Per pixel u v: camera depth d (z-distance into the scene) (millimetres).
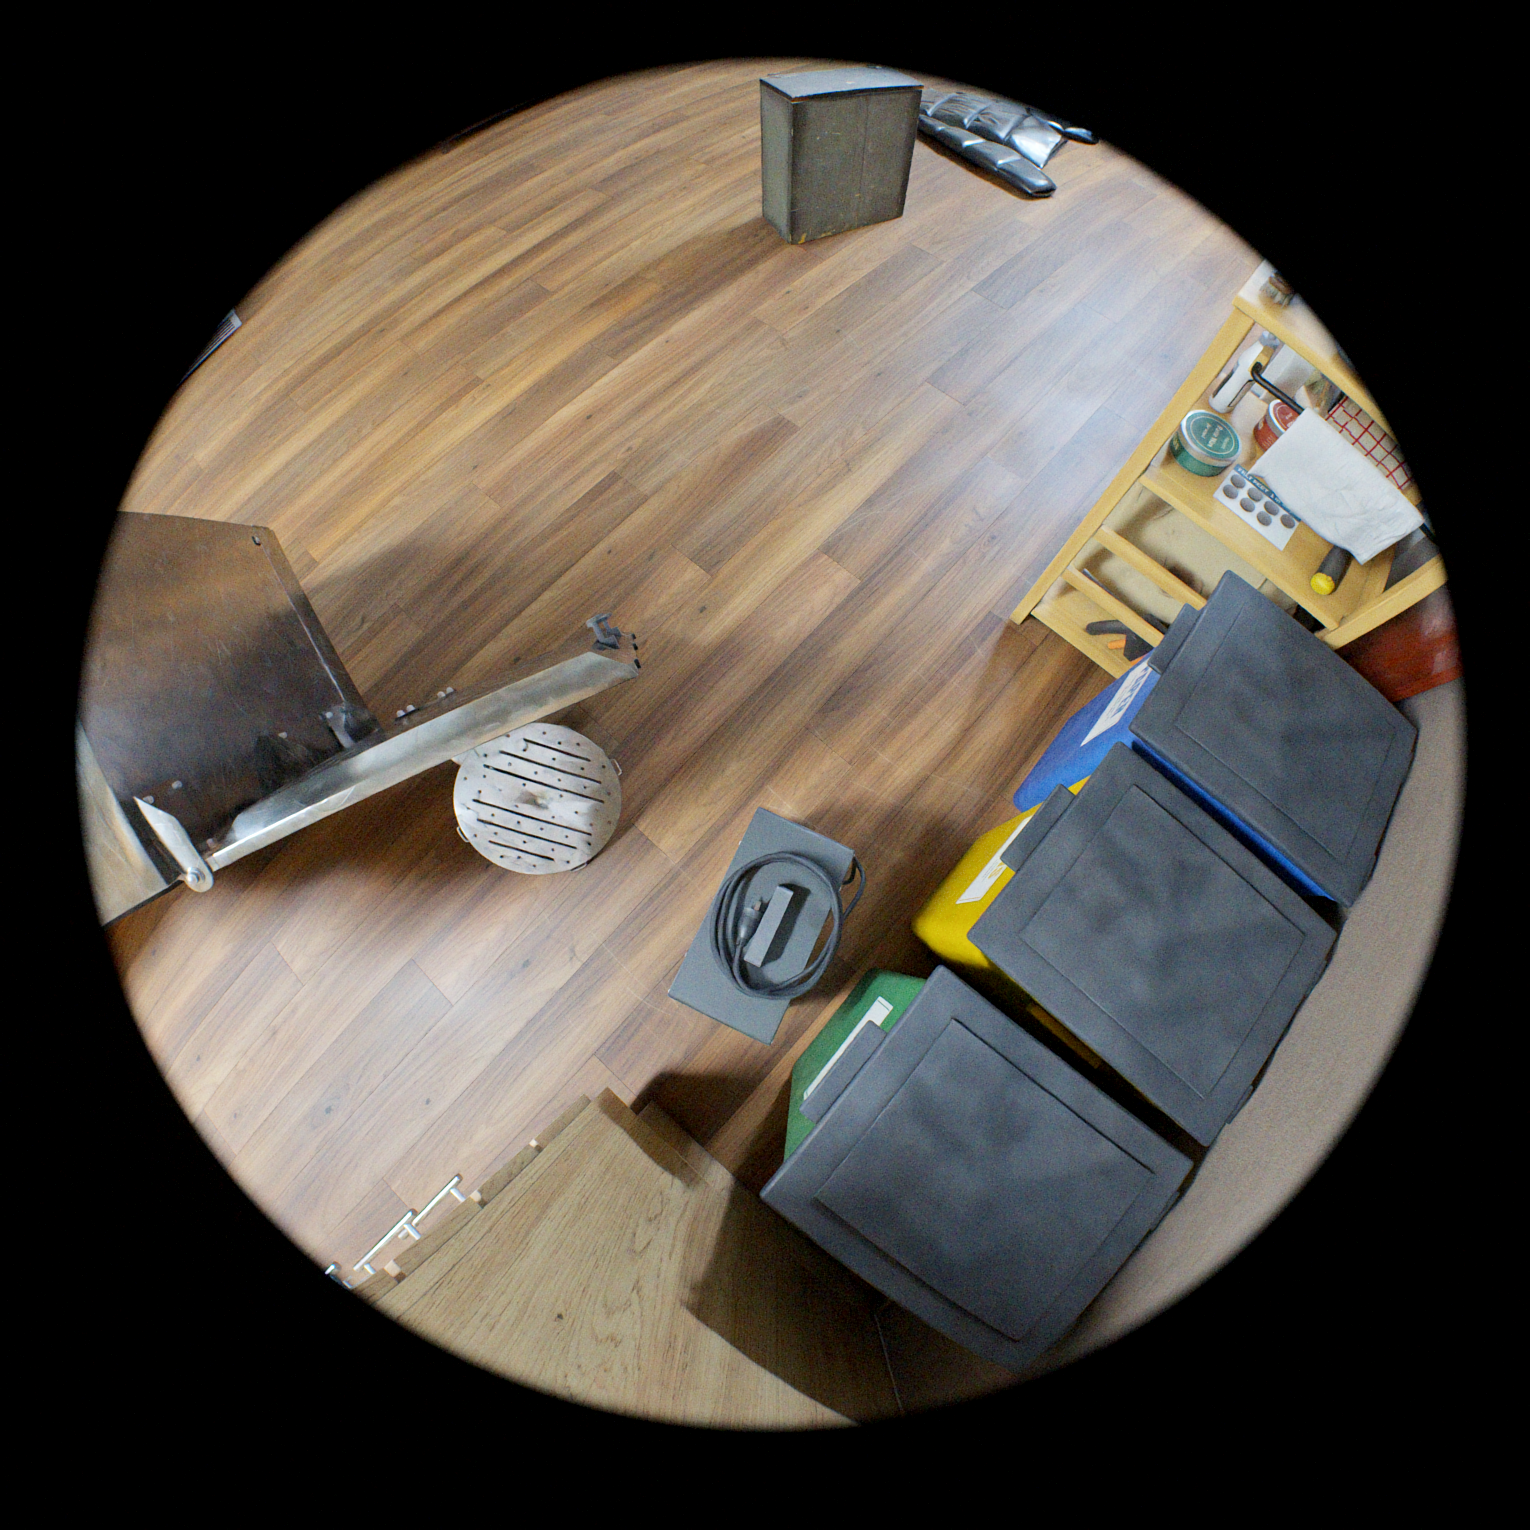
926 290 1605
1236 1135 598
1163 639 736
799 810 1195
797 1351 644
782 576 1341
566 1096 1051
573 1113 855
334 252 1755
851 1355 709
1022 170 1721
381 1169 1006
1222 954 620
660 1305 567
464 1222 510
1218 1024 600
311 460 1463
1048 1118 579
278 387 1553
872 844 1175
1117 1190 555
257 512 1421
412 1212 615
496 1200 539
